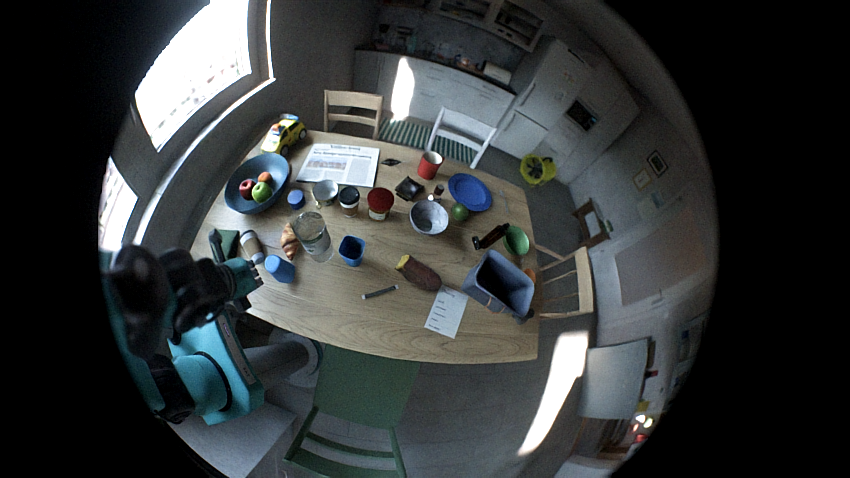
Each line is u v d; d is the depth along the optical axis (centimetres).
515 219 80.1
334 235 59.0
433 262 62.5
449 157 202.2
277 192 52.3
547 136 193.4
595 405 78.1
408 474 64.8
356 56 147.0
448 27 130.6
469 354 51.7
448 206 73.8
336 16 71.4
